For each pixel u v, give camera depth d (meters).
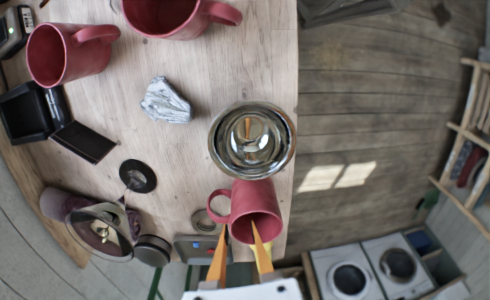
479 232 1.017
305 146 1.338
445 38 0.904
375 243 1.831
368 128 1.270
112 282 0.575
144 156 0.333
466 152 1.071
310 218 1.683
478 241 1.006
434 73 1.043
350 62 1.063
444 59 0.981
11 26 0.165
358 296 1.332
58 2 0.198
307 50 1.043
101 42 0.218
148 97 0.262
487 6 0.661
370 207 1.653
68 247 0.406
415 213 1.761
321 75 1.110
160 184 0.362
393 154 1.375
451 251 1.336
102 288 0.513
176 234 0.433
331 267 1.673
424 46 0.961
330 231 1.790
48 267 0.332
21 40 0.194
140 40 0.243
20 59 0.231
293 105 0.292
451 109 1.167
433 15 0.842
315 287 1.559
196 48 0.253
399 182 1.520
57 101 0.259
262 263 0.159
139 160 0.337
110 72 0.262
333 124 1.260
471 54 0.917
